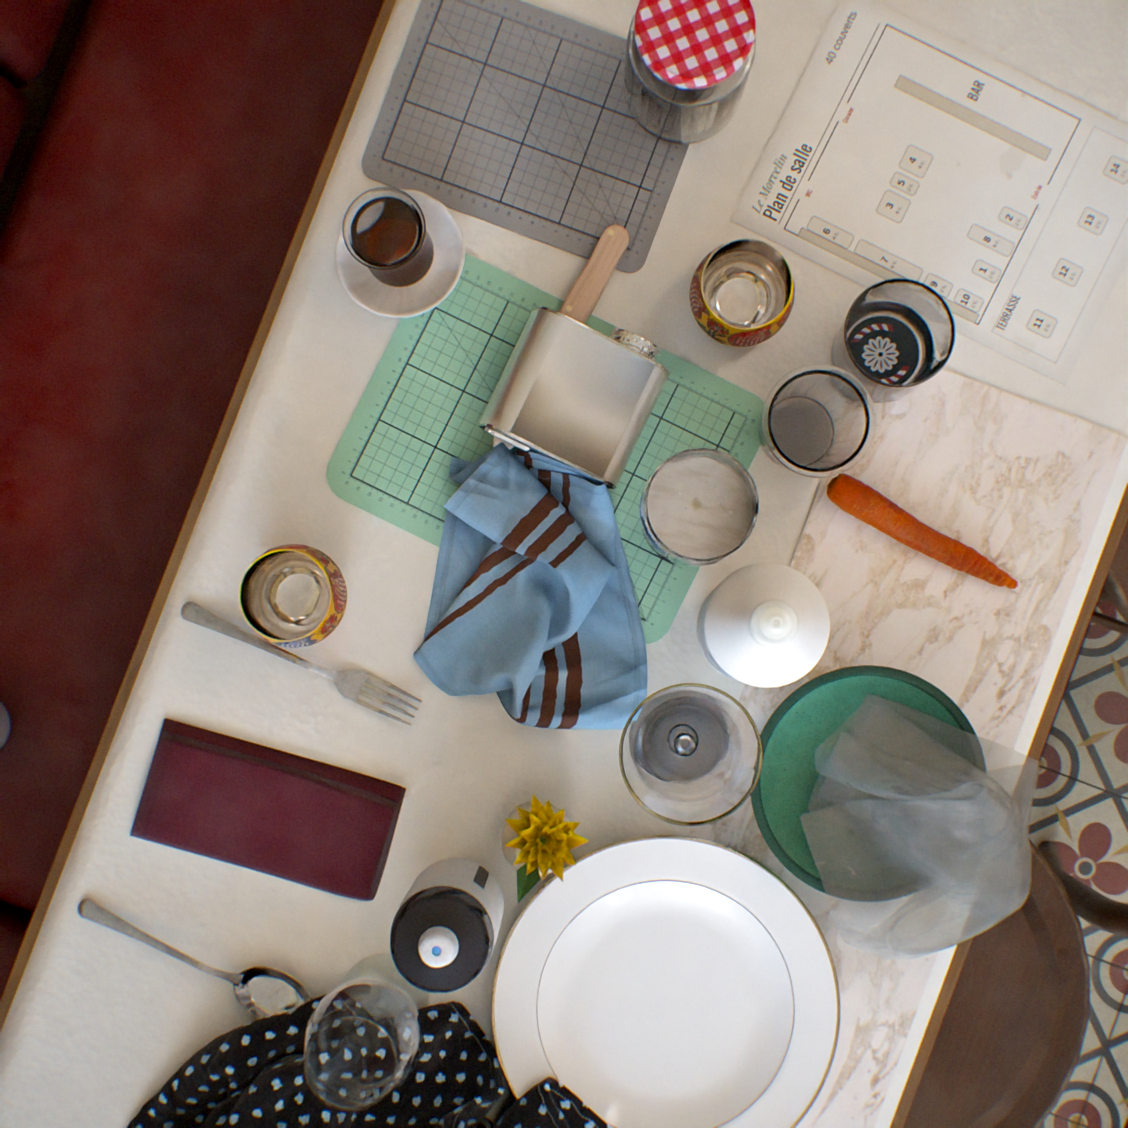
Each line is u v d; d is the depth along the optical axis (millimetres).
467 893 1132
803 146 1309
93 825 1296
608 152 1307
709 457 1139
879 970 1291
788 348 1306
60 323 1601
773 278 1288
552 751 1297
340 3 1603
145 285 1601
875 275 1306
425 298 1289
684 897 1280
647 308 1307
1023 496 1301
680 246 1308
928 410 1302
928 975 1291
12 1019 1292
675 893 1279
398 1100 1267
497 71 1309
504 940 1294
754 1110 1267
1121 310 1306
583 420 1236
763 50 1312
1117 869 2041
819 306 1306
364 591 1301
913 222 1307
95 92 1607
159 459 1594
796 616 1035
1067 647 1299
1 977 1579
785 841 1253
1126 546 1591
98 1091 1291
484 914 1126
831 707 1272
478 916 1113
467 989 1293
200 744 1292
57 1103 1291
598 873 1271
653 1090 1281
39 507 1591
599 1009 1282
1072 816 2043
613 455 1244
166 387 1598
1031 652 1297
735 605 1075
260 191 1600
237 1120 1219
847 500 1275
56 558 1589
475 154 1307
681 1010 1282
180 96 1602
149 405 1597
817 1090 1264
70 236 1603
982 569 1282
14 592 1588
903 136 1309
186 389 1598
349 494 1301
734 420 1302
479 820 1296
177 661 1300
